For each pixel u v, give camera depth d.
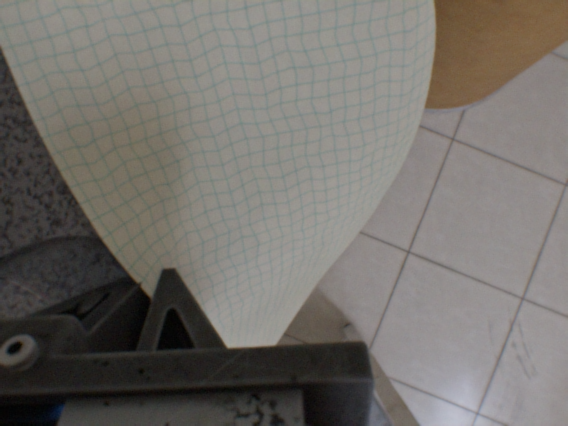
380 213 1.150
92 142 0.116
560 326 1.123
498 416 1.118
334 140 0.139
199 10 0.114
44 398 0.067
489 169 1.146
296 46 0.120
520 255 1.134
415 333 1.134
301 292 0.214
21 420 0.073
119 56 0.116
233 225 0.143
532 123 1.148
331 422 0.074
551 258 1.131
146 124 0.124
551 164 1.142
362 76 0.127
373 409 0.884
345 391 0.067
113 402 0.067
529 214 1.138
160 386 0.066
